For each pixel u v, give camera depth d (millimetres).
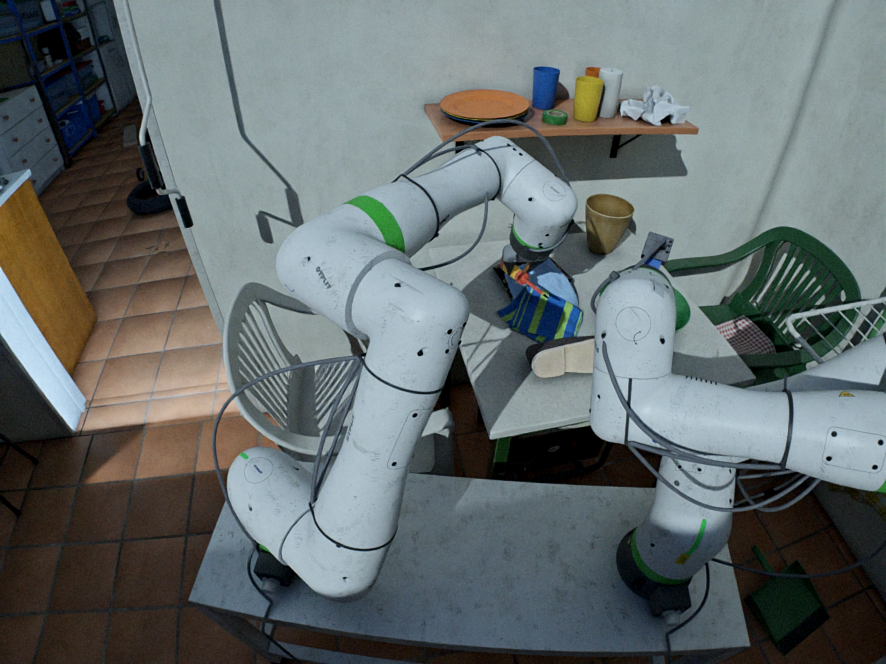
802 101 1417
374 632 782
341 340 1740
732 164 1553
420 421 590
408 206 700
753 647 1217
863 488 476
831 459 478
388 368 555
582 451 1625
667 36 1213
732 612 779
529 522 940
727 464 532
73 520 1511
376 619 799
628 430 602
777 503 1576
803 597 1307
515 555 889
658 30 1198
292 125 1203
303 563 663
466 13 1099
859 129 1223
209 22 987
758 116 1436
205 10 966
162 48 996
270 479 734
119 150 4190
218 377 2053
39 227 1863
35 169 3443
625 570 836
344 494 612
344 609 811
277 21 1024
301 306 1410
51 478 1630
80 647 1194
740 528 1517
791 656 1181
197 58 1034
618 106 1251
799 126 1458
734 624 762
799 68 1330
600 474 1706
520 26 1143
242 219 1349
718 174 1572
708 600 801
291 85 1134
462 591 839
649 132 1153
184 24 974
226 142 1192
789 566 1392
